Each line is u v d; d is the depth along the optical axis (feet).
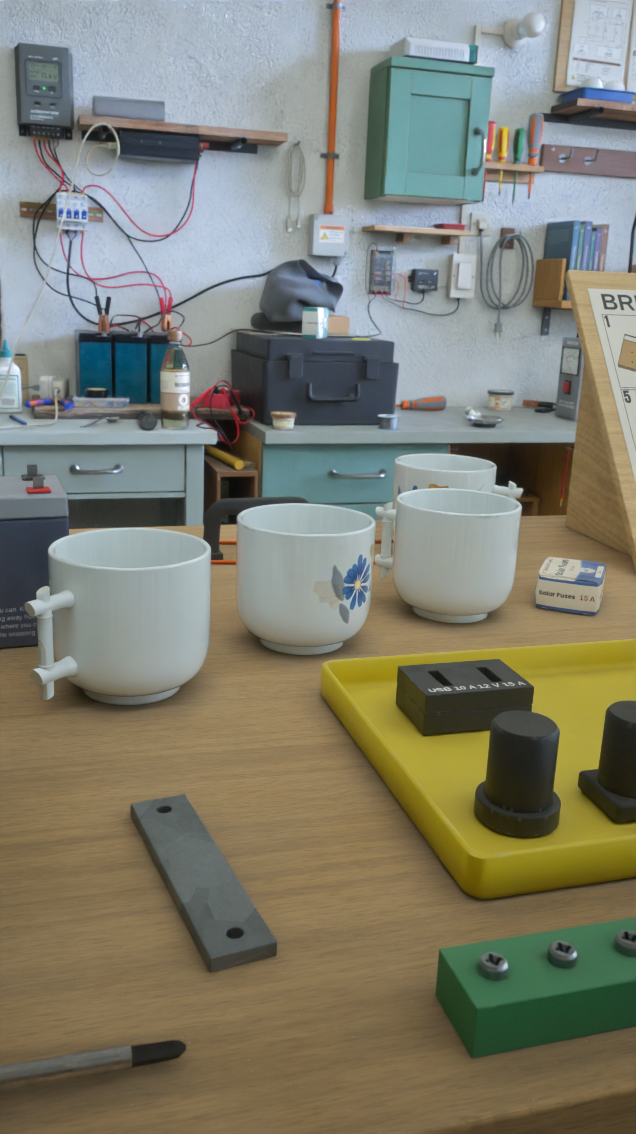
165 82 7.905
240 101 8.103
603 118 8.995
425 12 8.316
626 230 9.374
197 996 1.020
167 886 1.196
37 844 1.281
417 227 8.545
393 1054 0.954
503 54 8.595
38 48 7.441
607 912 1.188
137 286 8.275
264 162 8.286
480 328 9.232
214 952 1.059
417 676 1.667
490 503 2.315
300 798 1.424
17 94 7.514
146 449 7.119
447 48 7.995
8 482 1.995
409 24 8.306
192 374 8.605
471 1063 0.947
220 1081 0.913
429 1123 0.876
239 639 2.050
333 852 1.291
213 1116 0.874
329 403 7.664
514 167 8.697
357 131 8.427
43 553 1.917
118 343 7.751
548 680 1.874
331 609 1.905
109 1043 0.953
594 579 2.292
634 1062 0.956
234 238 8.390
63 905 1.159
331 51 8.161
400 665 1.814
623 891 1.232
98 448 7.022
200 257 8.351
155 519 8.862
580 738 1.632
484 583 2.132
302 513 2.120
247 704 1.735
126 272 8.220
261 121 8.190
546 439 7.903
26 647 1.958
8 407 7.623
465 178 8.302
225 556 2.669
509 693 1.634
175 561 1.848
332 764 1.529
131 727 1.627
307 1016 0.999
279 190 8.385
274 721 1.671
